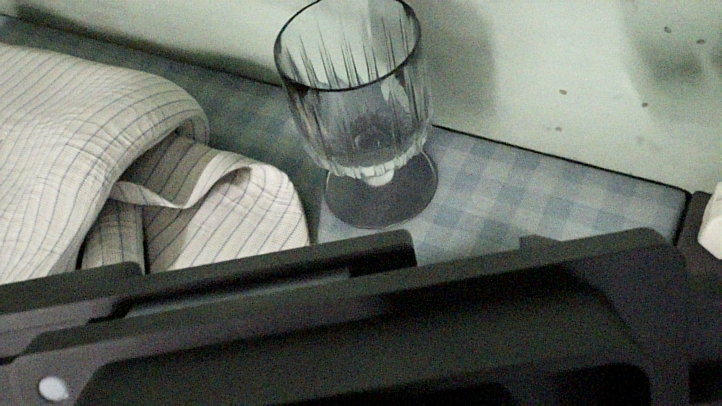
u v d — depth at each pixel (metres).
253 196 0.431
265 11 0.443
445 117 0.442
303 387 0.085
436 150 0.435
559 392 0.103
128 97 0.417
